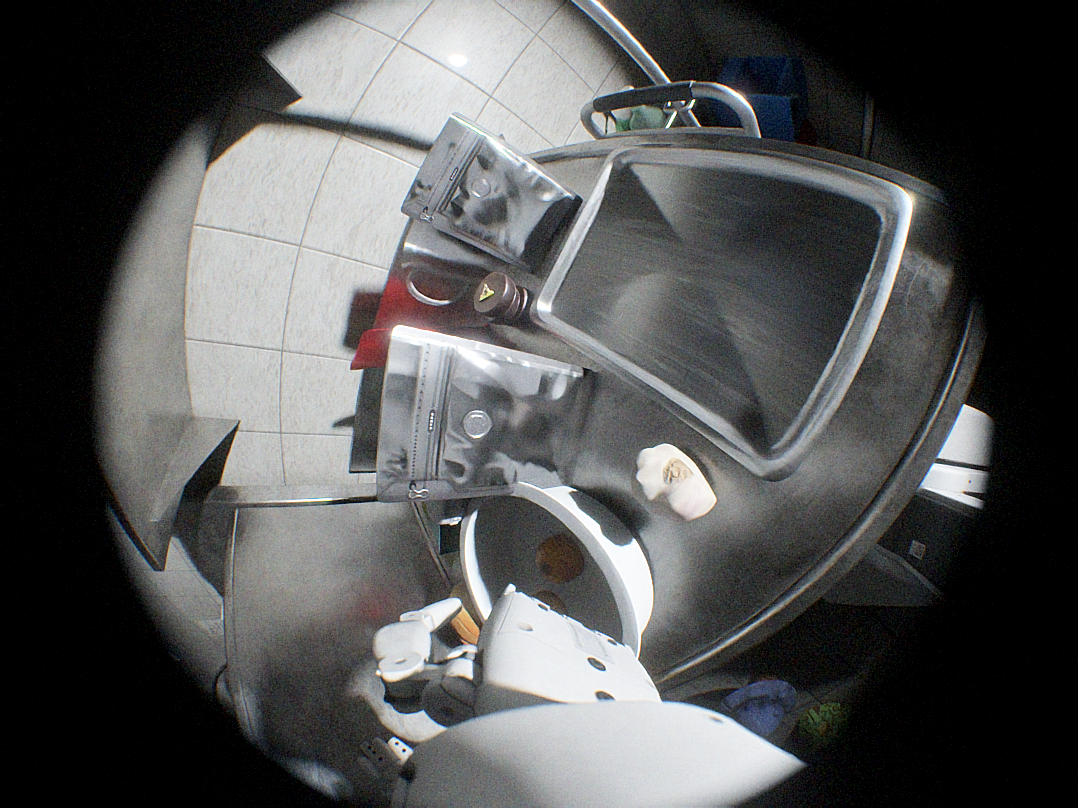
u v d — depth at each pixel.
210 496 0.322
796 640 0.545
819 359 0.142
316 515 0.475
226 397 0.336
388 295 0.450
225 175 0.171
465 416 0.202
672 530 0.213
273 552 0.348
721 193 0.189
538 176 0.268
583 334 0.297
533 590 0.312
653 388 0.220
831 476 0.130
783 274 0.159
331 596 0.355
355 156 0.286
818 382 0.142
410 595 0.445
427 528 0.567
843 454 0.126
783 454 0.146
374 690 0.254
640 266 0.253
